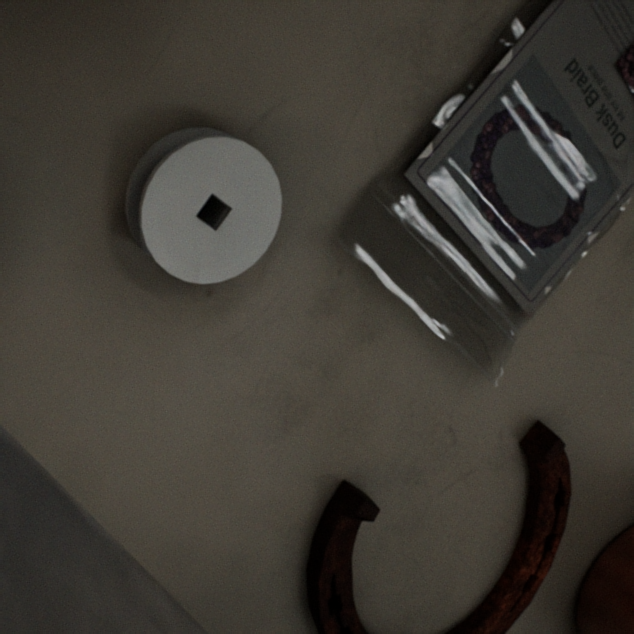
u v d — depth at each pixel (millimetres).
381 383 364
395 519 395
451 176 338
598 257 396
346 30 303
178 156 277
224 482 345
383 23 309
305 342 340
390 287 349
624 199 382
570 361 411
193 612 361
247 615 374
